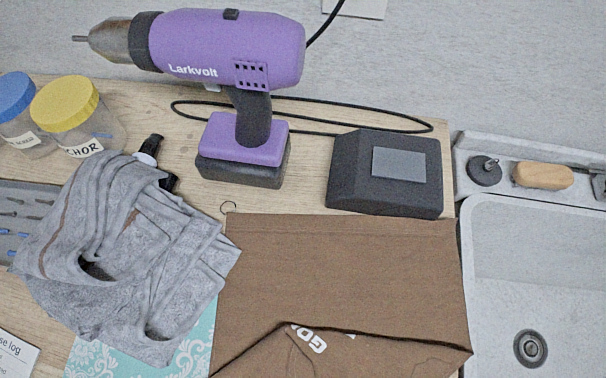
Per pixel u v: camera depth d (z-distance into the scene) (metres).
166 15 0.243
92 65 0.489
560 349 0.623
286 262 0.357
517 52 0.354
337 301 0.337
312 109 0.471
